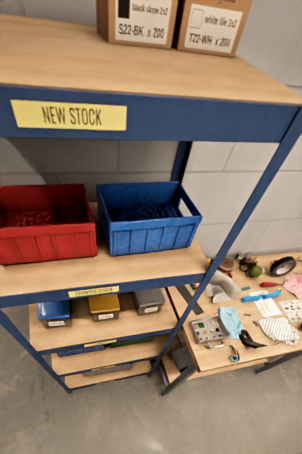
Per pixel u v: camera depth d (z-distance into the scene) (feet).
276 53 1.861
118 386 5.702
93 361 4.243
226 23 1.326
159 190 2.277
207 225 3.389
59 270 2.023
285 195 3.229
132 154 2.280
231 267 3.997
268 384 6.182
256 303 3.754
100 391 5.591
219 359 3.152
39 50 1.065
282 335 3.409
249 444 5.349
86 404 5.401
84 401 5.430
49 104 0.886
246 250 4.179
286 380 6.303
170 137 1.090
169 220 1.938
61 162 2.195
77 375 5.332
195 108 1.011
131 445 5.065
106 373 5.434
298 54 1.899
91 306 2.969
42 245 1.866
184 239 2.213
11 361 5.724
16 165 2.129
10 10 1.395
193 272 2.196
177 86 1.018
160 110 0.987
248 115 1.085
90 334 3.128
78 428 5.121
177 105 0.986
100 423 5.224
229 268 3.980
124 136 1.042
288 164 2.798
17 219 2.025
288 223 3.784
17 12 1.407
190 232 2.150
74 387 5.185
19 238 1.754
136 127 1.022
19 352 5.866
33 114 0.901
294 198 3.320
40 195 2.038
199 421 5.489
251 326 3.504
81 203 2.204
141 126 1.023
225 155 2.513
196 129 1.086
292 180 3.026
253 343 3.222
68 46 1.159
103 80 0.946
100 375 5.393
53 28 1.325
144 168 2.431
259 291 3.902
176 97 0.961
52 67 0.959
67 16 1.463
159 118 1.012
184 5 1.244
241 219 1.672
